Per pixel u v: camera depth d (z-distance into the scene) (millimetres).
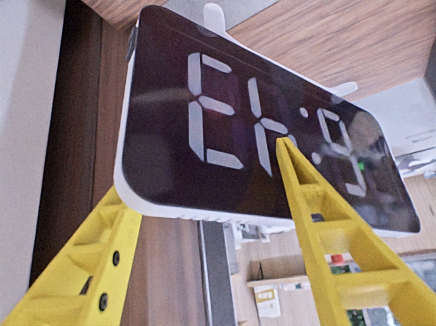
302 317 2324
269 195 90
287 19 501
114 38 521
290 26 517
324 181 75
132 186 65
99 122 467
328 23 523
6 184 337
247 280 2519
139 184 66
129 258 75
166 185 70
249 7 464
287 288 2360
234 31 510
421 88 1833
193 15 464
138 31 89
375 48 608
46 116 412
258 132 101
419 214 2114
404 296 54
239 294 2303
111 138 437
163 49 92
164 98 83
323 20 515
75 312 58
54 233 444
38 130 394
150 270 313
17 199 343
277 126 110
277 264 2549
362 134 154
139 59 84
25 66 405
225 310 451
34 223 353
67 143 501
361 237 62
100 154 440
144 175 68
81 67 556
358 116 163
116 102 458
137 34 89
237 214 81
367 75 701
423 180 2161
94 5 423
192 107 88
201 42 106
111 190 84
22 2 433
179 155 77
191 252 394
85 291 364
